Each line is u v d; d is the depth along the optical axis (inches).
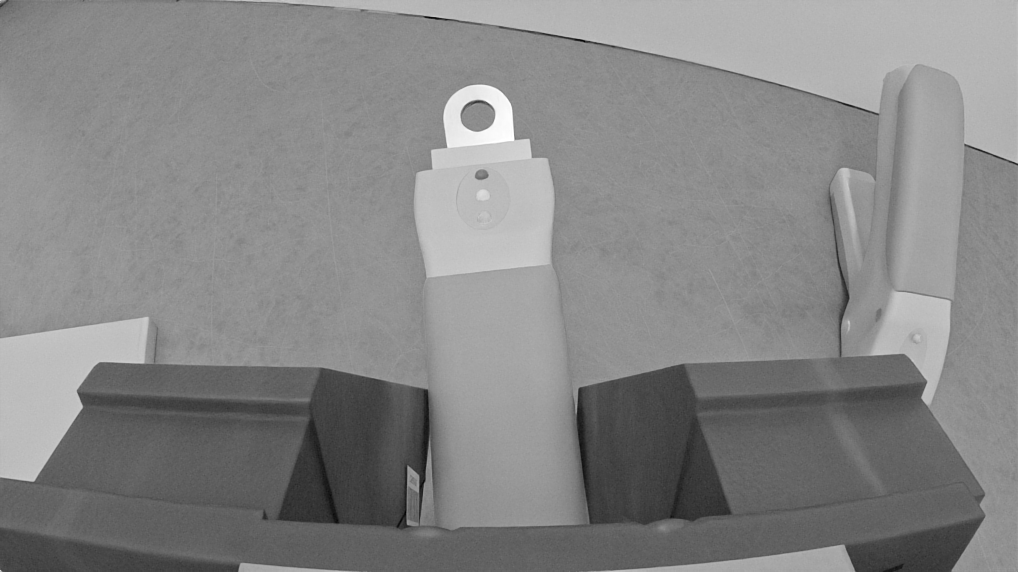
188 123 13.19
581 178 12.45
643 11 13.48
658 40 14.04
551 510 4.97
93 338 10.08
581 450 5.62
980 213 12.44
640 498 3.14
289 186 12.27
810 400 2.27
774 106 13.71
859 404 2.28
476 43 14.45
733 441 2.15
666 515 2.61
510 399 5.51
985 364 10.54
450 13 14.75
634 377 3.34
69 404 9.44
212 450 2.09
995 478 9.38
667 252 11.64
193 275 11.23
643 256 11.58
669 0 13.06
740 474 2.01
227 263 11.37
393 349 10.59
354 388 2.92
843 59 12.93
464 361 5.72
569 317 10.94
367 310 10.94
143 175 12.45
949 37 11.41
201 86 13.80
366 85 13.71
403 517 4.17
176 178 12.39
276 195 12.16
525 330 5.84
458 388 5.60
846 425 2.19
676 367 2.51
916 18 11.37
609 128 13.14
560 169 12.55
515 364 5.68
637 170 12.59
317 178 12.37
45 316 10.71
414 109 13.33
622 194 12.28
